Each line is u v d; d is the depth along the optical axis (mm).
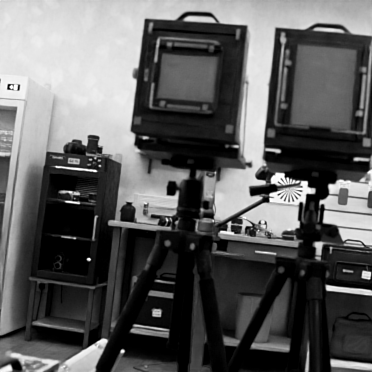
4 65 4577
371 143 1334
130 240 4358
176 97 1398
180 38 1411
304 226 1362
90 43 4522
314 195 1521
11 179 3947
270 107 1373
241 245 3819
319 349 1409
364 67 1323
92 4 4537
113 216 4325
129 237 4359
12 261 4053
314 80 1354
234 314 4329
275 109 1371
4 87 3982
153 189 4425
